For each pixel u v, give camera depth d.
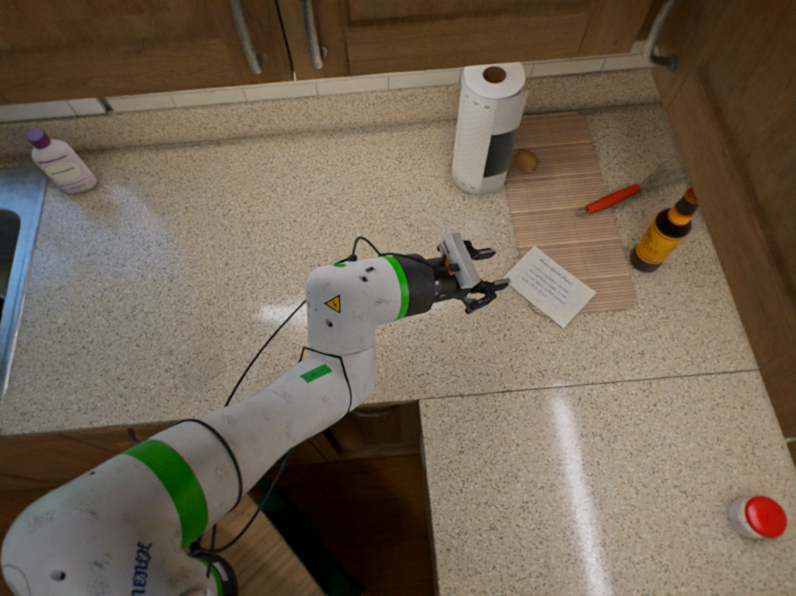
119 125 1.219
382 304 0.841
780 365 0.534
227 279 1.141
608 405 1.015
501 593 0.899
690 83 0.642
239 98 1.192
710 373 1.035
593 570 0.909
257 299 1.121
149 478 0.577
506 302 1.103
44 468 1.485
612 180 1.210
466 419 1.013
